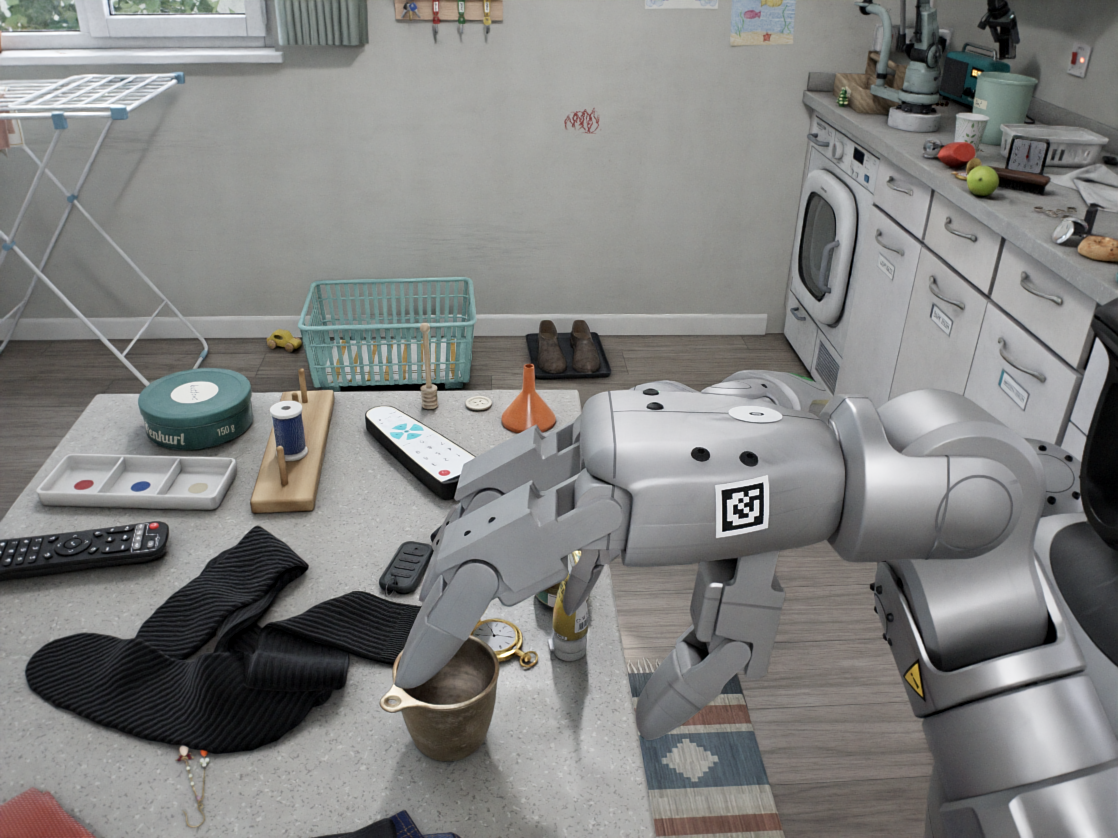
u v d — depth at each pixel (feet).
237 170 10.398
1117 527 1.560
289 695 2.322
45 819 1.994
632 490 0.911
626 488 0.913
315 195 10.599
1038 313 6.012
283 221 10.721
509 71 10.074
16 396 9.926
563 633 2.482
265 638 2.501
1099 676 1.583
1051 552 1.845
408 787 2.157
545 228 10.971
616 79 10.187
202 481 3.231
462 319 11.119
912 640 1.044
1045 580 1.035
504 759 2.236
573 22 9.867
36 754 2.196
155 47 9.990
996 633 1.016
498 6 9.703
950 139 8.383
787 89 10.352
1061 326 5.761
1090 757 0.932
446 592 0.953
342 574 2.828
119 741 2.243
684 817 5.542
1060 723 0.945
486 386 10.376
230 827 2.045
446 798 2.133
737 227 11.115
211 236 10.749
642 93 10.279
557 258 11.163
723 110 10.425
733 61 10.168
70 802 2.082
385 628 2.603
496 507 0.988
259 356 10.907
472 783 2.172
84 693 2.353
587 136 10.474
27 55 9.542
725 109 10.421
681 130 10.507
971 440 0.965
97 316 11.132
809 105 10.167
